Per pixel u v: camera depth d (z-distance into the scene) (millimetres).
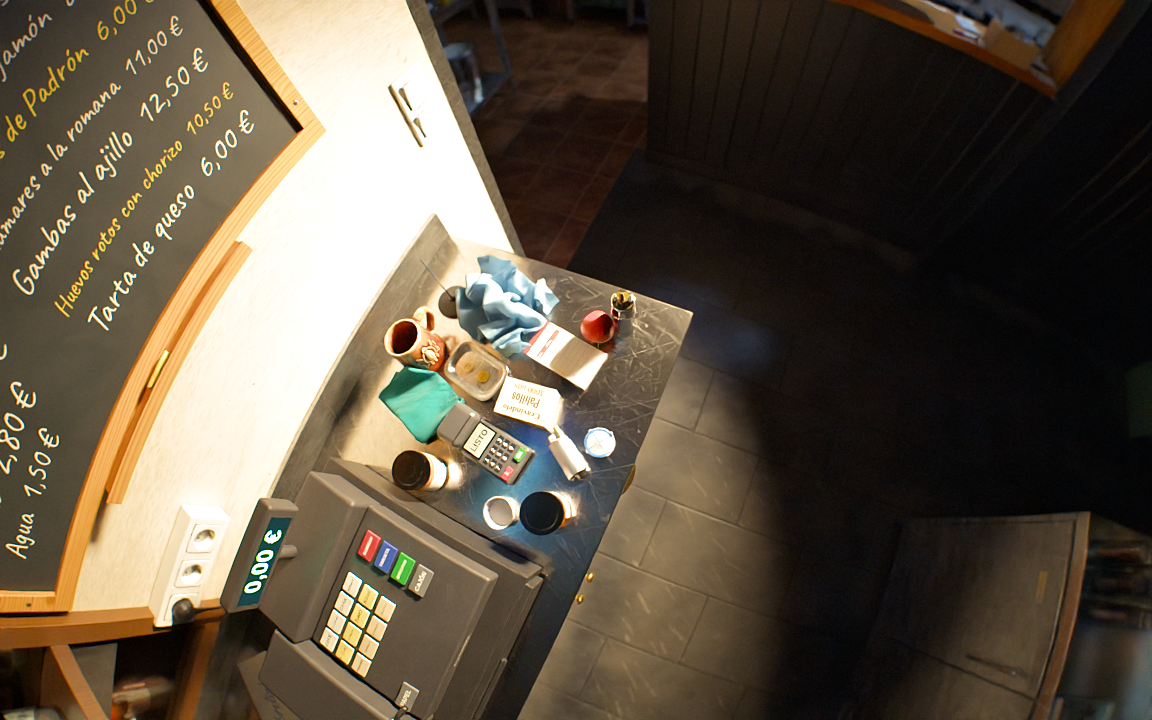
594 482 673
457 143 813
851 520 1396
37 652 170
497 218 1099
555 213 2065
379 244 724
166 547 410
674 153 2037
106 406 300
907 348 1642
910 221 1675
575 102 2443
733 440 1566
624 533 1465
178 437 423
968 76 959
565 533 644
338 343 710
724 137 1801
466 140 834
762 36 1253
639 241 1957
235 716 499
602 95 2455
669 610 1341
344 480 581
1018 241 1375
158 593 380
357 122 555
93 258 251
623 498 1516
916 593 1041
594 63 2635
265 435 591
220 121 340
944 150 1265
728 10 1212
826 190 1794
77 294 242
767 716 1137
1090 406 1397
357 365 763
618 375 742
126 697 296
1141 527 1080
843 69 1217
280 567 469
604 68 2596
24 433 197
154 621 362
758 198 2019
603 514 652
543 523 574
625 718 1187
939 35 882
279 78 380
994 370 1551
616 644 1305
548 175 2181
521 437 711
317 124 469
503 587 524
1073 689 390
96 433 290
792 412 1586
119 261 283
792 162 1748
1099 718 330
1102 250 1085
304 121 447
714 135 1816
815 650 1218
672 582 1382
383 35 511
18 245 165
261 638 491
